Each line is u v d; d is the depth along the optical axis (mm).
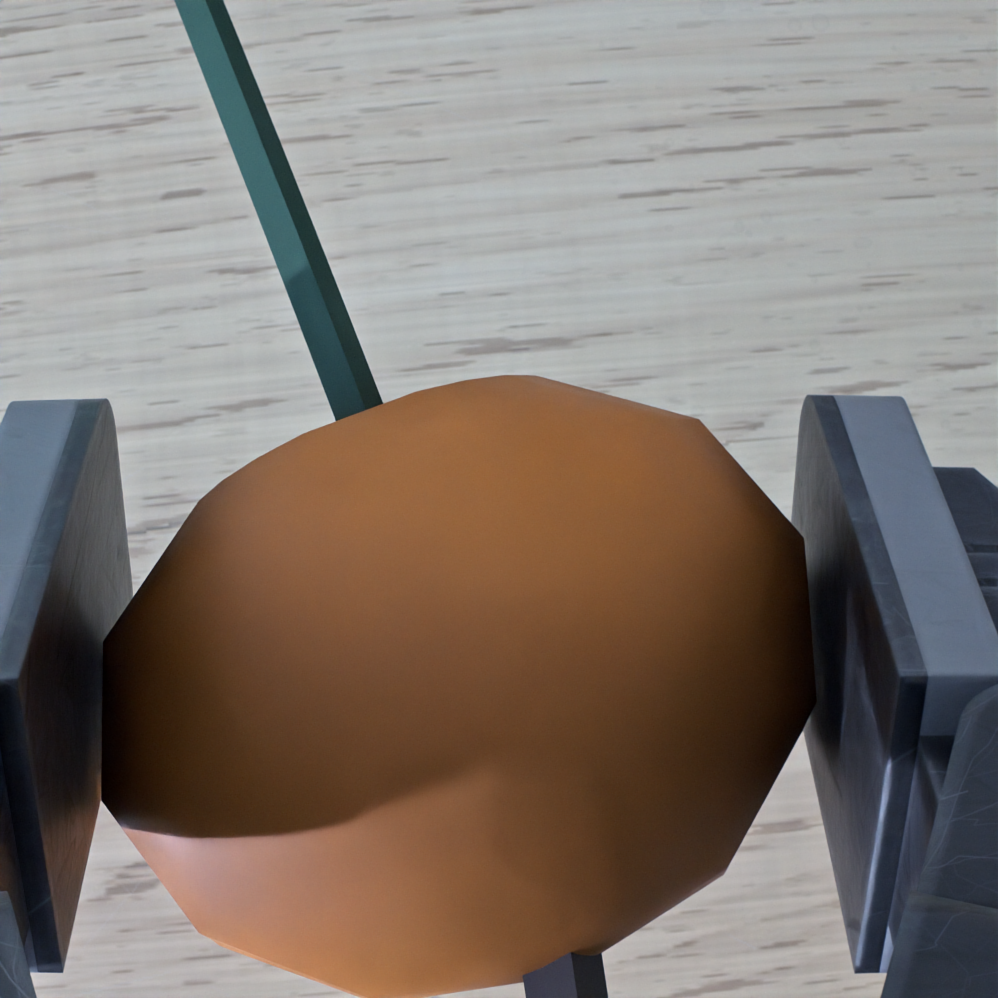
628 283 312
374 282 315
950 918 85
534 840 127
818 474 135
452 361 315
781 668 131
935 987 81
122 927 324
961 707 110
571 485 130
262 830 130
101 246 317
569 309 313
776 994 317
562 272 313
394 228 314
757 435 312
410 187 313
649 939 318
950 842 96
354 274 315
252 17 313
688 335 312
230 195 315
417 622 127
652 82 310
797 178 309
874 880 118
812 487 137
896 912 118
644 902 131
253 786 129
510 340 314
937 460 310
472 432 132
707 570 129
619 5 309
